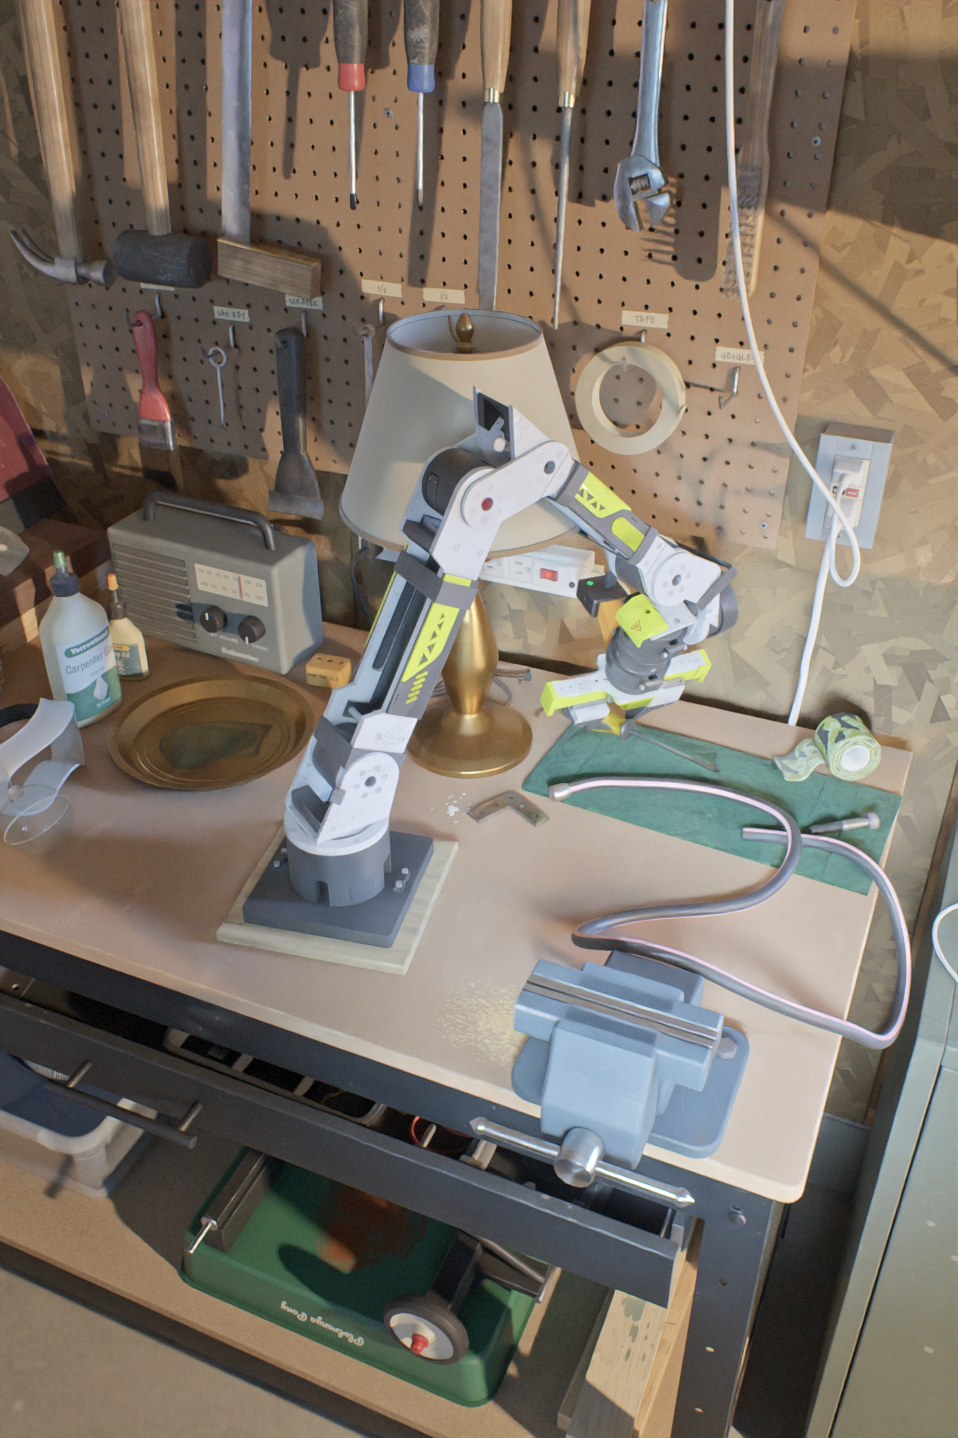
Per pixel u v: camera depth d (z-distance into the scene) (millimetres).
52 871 1212
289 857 1134
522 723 1398
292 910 1126
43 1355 1671
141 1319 1555
